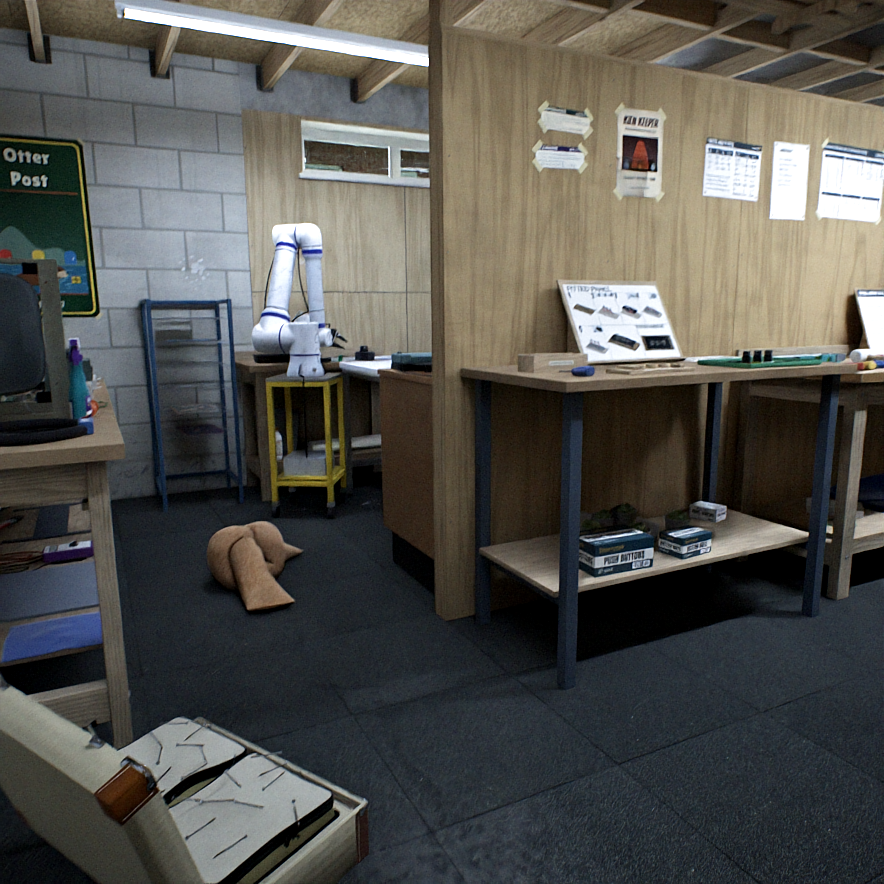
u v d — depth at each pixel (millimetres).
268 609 2644
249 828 1283
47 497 1572
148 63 3965
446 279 2306
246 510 3990
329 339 4083
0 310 1834
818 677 2116
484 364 2419
